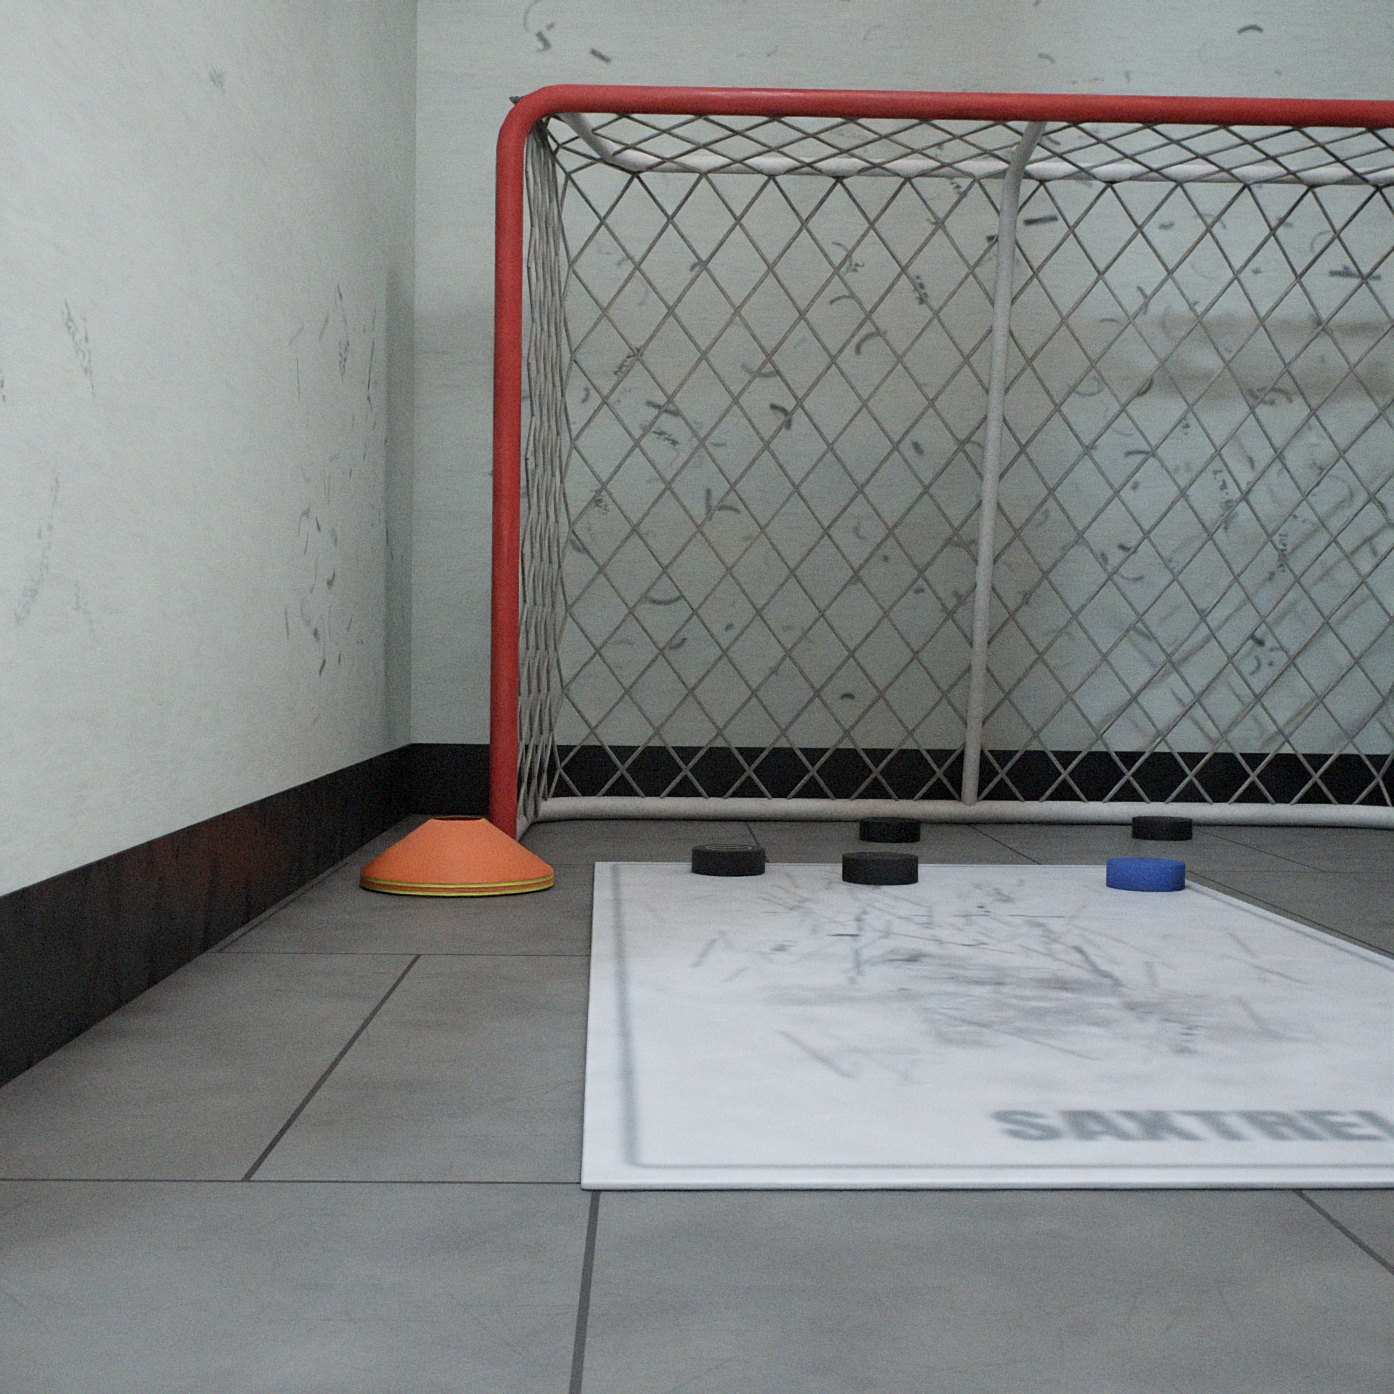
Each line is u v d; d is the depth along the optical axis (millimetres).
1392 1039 1120
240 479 1532
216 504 1449
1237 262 2645
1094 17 2633
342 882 1851
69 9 1074
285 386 1714
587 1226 752
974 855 2177
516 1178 819
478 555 2629
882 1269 704
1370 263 2649
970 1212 778
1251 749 2660
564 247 2363
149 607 1260
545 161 2234
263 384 1617
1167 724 2657
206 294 1409
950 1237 744
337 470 2000
